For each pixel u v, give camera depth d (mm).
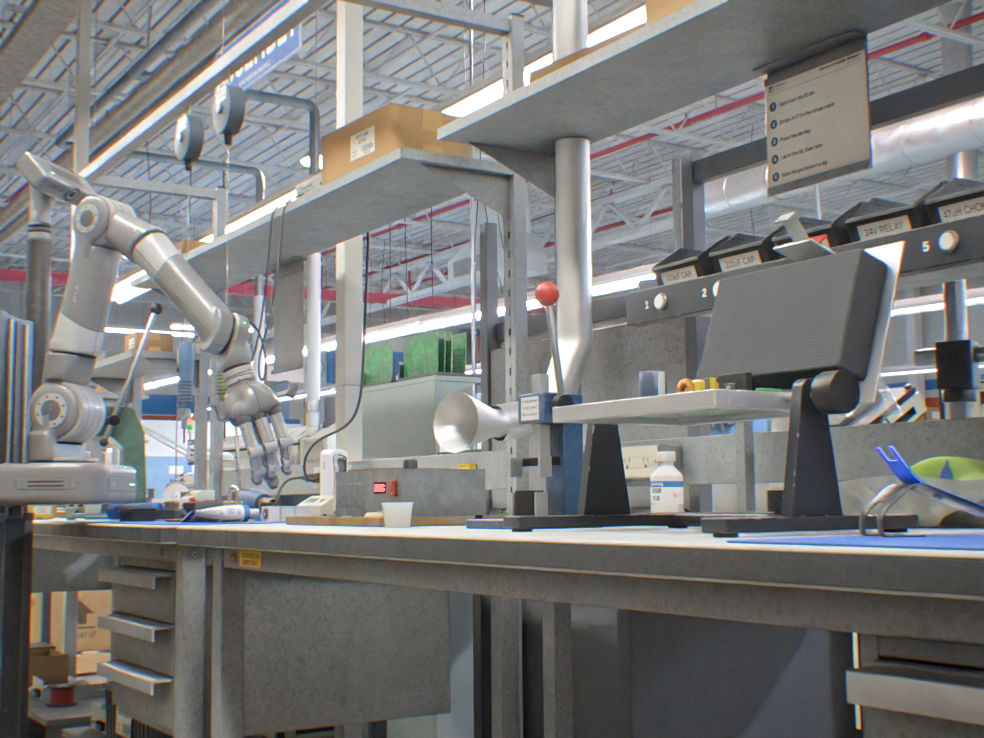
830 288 1410
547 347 2675
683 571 1036
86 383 2633
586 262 2334
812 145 1919
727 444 2090
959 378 1858
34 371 2738
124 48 12984
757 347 1475
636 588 1168
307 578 2351
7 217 9265
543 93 2104
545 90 2088
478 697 2892
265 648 2296
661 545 1062
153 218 20897
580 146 2350
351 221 3046
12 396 2585
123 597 2483
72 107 15096
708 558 1011
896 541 963
